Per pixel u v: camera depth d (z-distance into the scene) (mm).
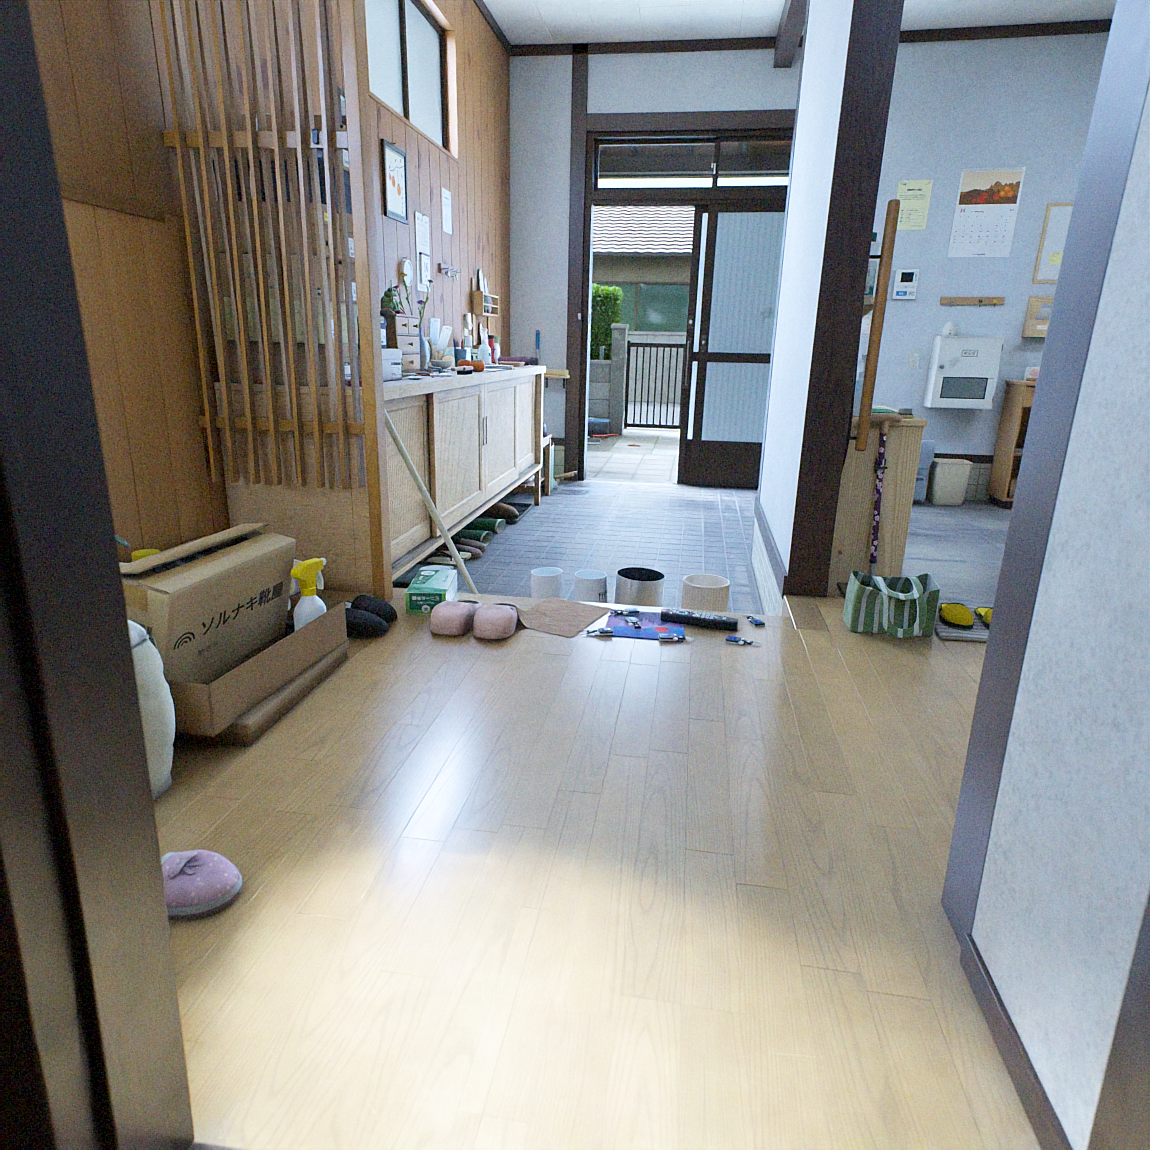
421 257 3896
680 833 1282
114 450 1951
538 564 3776
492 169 5110
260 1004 942
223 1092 837
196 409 2253
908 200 5223
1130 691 703
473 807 1337
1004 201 5144
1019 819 904
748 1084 857
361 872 1171
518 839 1255
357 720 1629
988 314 5337
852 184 2190
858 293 2261
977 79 4993
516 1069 866
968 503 5557
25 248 521
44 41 1699
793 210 3172
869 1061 890
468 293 4763
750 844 1259
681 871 1190
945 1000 975
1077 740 787
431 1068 865
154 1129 722
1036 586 897
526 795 1376
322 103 1951
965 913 1048
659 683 1842
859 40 2098
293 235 2146
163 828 1268
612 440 8667
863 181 2184
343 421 2176
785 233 3410
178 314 2154
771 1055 892
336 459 2245
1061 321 885
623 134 5384
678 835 1276
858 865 1218
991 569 3894
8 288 498
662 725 1640
